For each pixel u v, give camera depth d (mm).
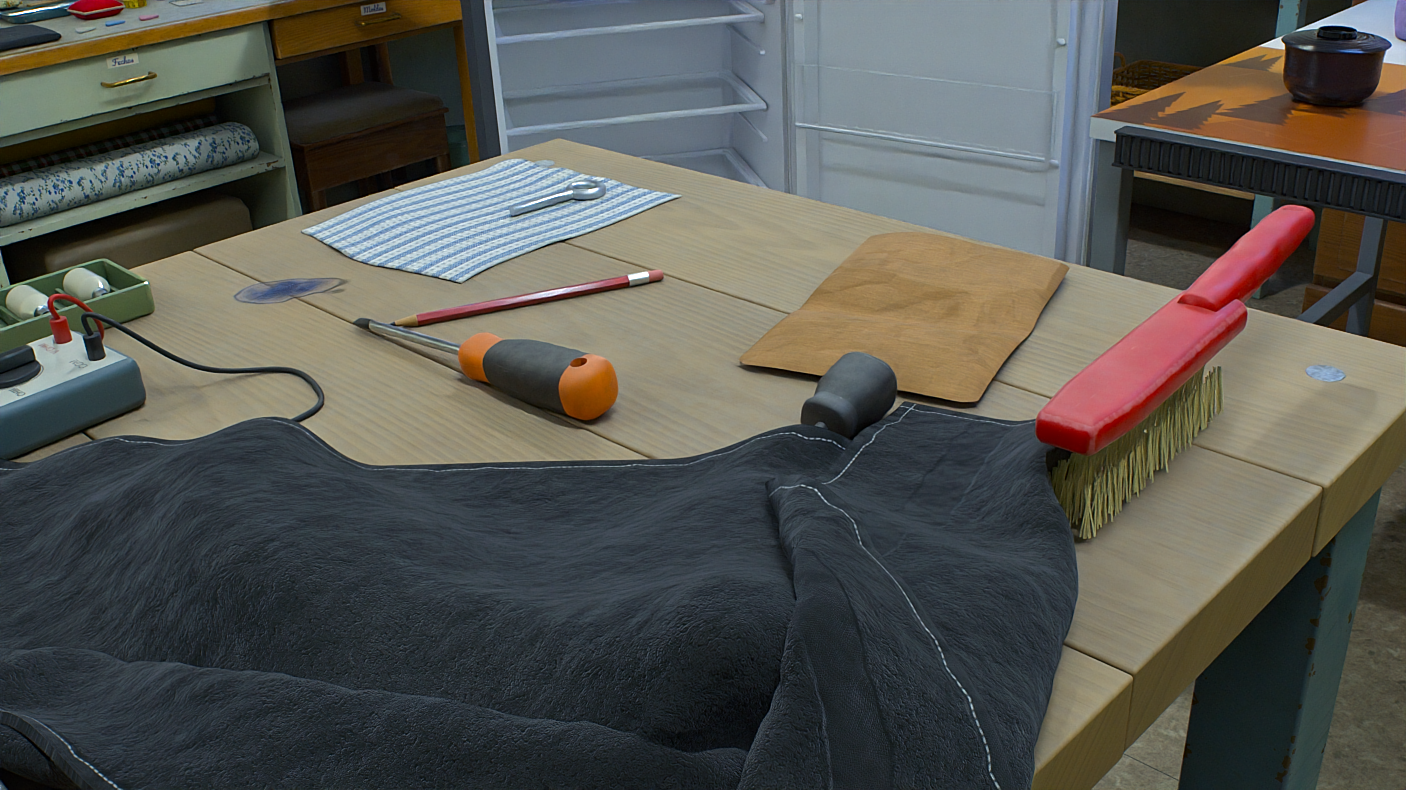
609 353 764
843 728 392
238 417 713
